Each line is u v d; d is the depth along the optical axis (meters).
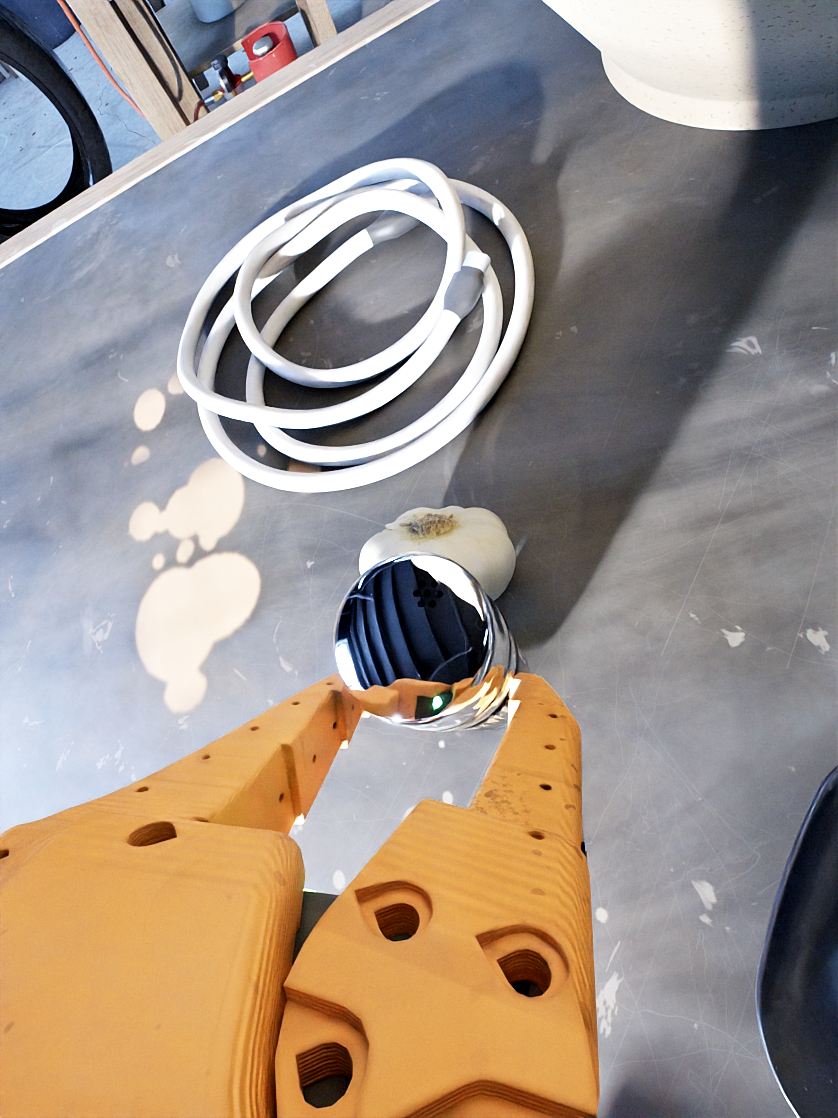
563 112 0.230
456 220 0.203
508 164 0.229
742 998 0.121
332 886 0.156
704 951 0.126
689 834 0.134
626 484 0.168
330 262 0.230
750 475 0.158
